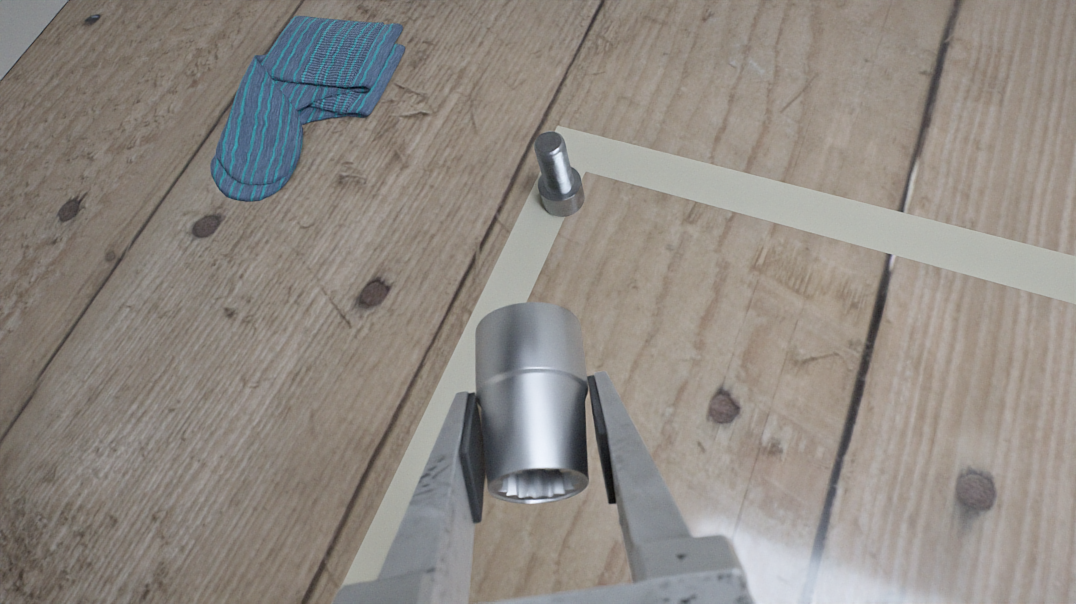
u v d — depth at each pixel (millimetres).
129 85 647
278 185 563
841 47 530
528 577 409
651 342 457
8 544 474
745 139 510
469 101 570
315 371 490
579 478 180
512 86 569
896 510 391
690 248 481
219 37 654
